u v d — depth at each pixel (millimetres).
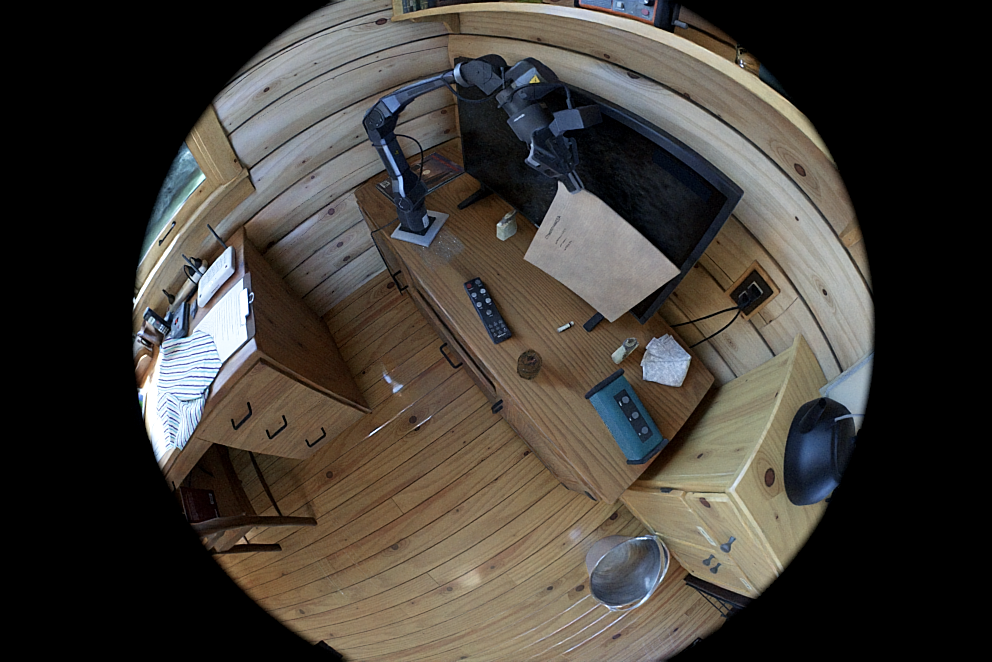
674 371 651
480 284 759
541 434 657
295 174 745
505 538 962
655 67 340
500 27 494
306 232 965
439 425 1158
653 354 676
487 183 838
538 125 395
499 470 1085
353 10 347
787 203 302
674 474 537
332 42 418
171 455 337
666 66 317
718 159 385
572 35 397
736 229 461
